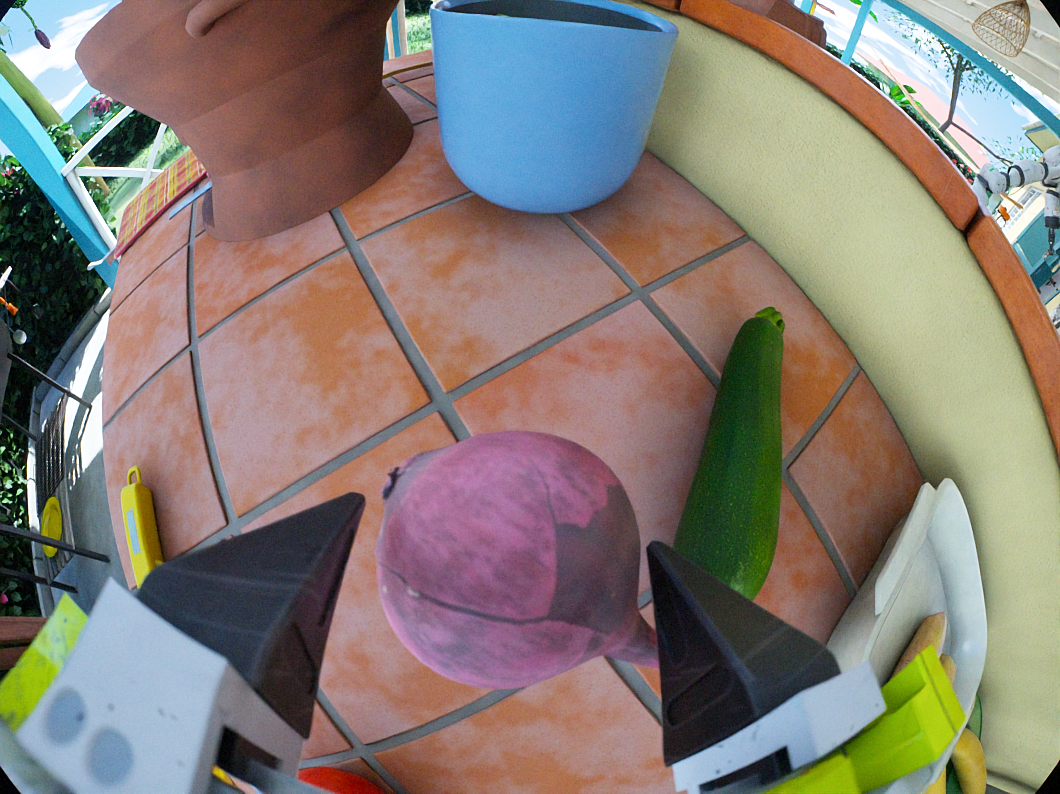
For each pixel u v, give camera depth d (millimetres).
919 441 216
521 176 226
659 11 212
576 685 162
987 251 86
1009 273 72
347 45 183
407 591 74
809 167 213
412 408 218
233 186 233
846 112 151
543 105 177
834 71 123
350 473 200
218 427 203
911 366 206
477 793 128
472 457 88
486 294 252
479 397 223
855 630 139
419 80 403
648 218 295
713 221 303
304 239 269
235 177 227
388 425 214
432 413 218
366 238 273
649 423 222
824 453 220
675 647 72
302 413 212
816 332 262
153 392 208
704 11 168
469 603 69
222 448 198
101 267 879
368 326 238
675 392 231
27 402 770
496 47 147
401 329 241
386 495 100
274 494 192
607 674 165
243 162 217
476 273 259
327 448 205
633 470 211
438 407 222
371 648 163
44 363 962
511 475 82
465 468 85
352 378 223
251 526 182
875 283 212
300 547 61
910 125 98
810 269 267
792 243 270
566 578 72
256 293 246
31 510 552
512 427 217
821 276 260
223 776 316
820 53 121
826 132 179
